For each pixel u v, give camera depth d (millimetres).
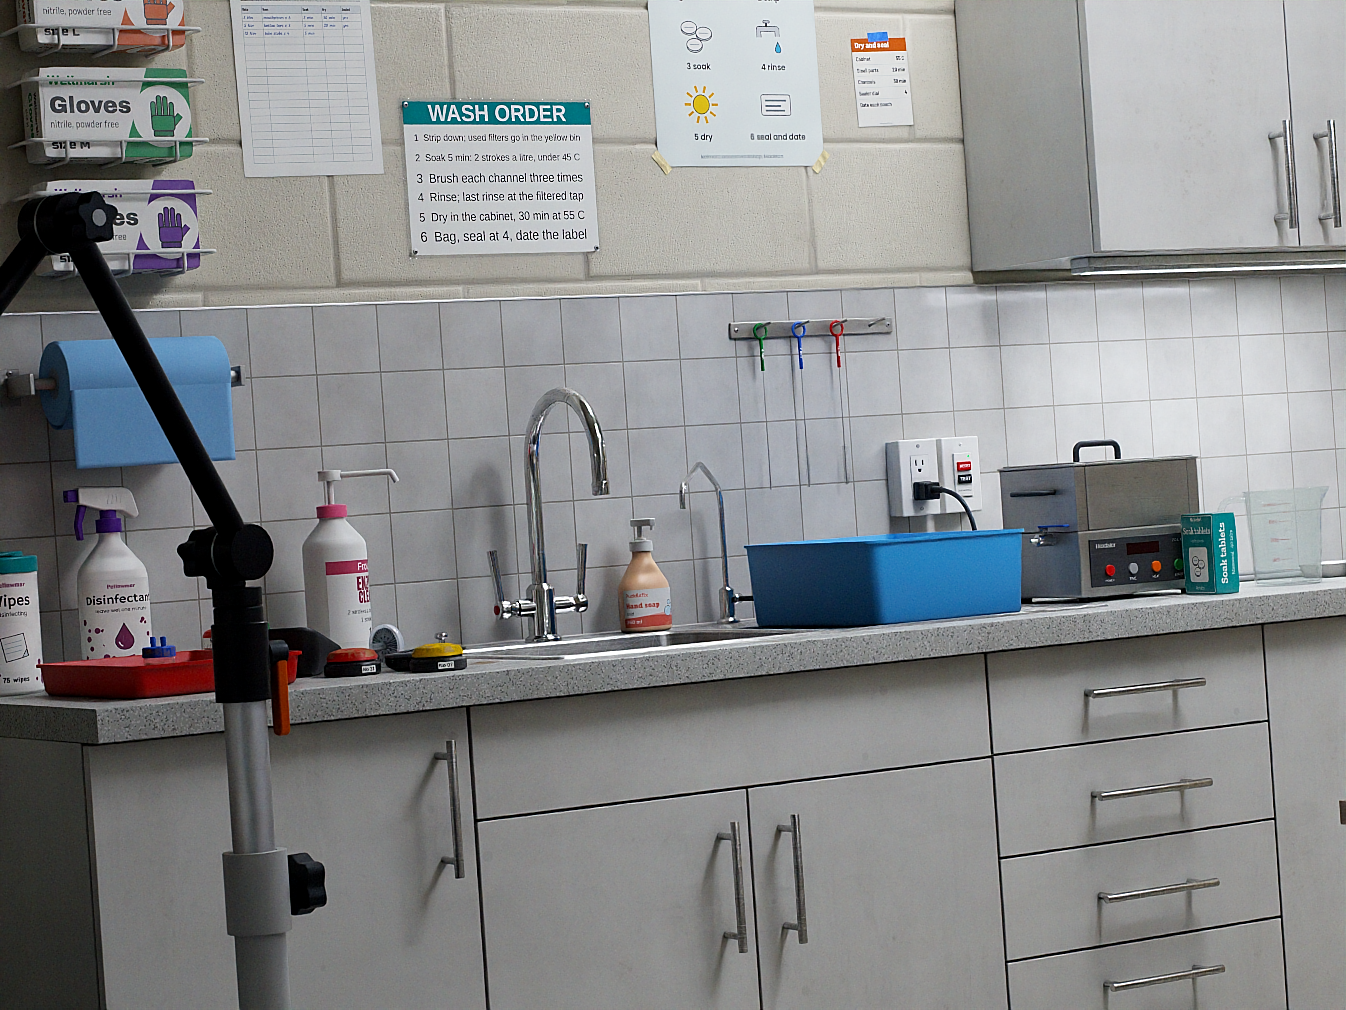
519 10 4801
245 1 4572
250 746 2428
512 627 4753
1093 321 5332
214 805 3882
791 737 4312
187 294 4516
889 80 5143
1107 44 4962
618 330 4862
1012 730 4502
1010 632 4458
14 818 4019
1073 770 4555
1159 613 4595
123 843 3821
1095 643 4582
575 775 4140
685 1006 4214
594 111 4862
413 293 4696
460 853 4002
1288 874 4755
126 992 3817
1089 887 4563
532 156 4799
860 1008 4356
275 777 3924
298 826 3938
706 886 4236
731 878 4256
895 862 4393
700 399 4934
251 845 2427
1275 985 4735
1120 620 4558
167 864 3849
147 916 3834
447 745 4002
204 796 3876
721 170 4976
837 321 5045
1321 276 5595
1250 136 5105
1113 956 4582
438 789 4038
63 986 3912
